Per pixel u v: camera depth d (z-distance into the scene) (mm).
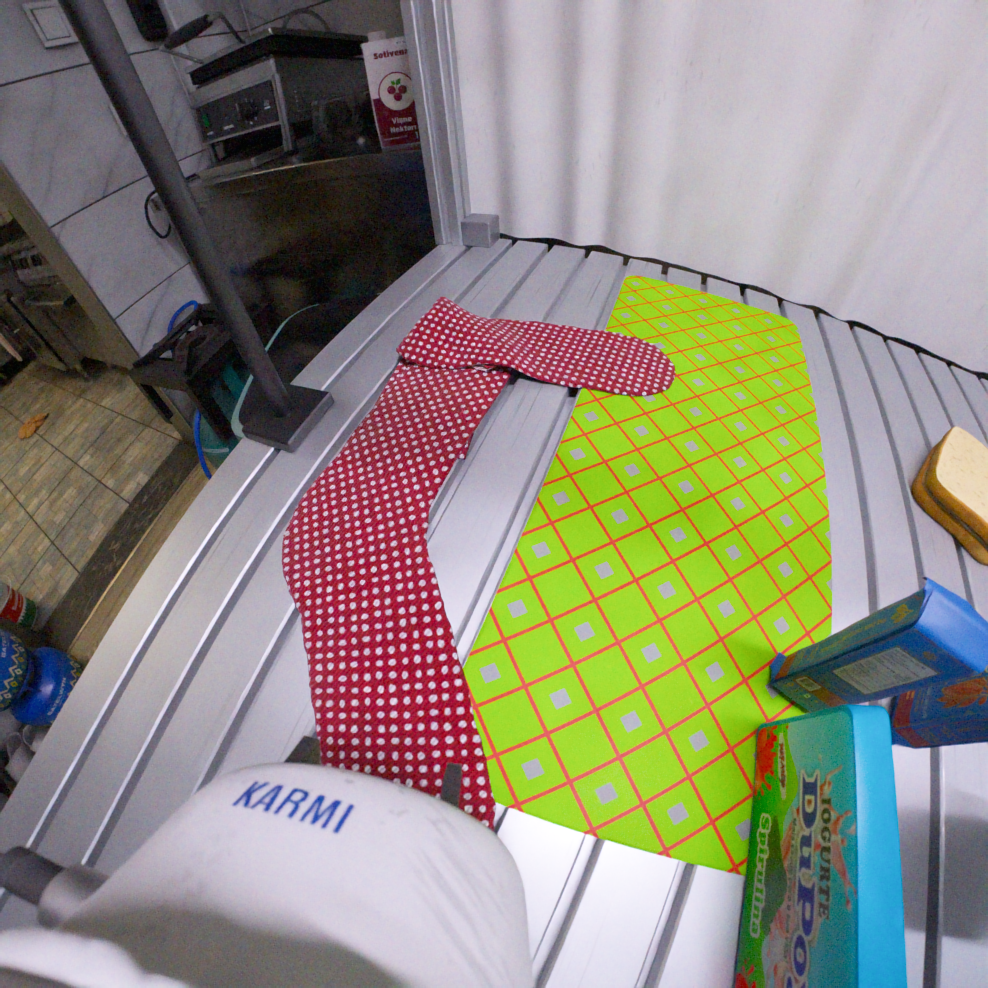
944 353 342
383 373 348
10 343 1754
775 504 251
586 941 132
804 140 271
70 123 568
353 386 342
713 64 252
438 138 380
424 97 335
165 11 577
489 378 326
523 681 206
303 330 699
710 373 326
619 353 338
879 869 82
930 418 290
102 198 714
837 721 119
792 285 387
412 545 252
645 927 133
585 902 143
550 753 185
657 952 131
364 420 310
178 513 1244
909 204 259
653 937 130
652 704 193
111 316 871
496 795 175
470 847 59
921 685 107
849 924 78
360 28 718
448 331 347
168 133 777
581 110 335
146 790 172
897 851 84
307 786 61
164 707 201
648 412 302
